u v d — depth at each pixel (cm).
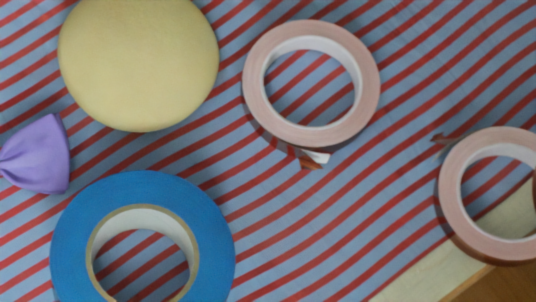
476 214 111.8
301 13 117.0
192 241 105.7
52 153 110.1
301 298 109.5
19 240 110.6
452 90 115.1
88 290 104.4
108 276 109.8
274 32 114.1
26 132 109.6
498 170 112.9
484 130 111.8
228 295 107.0
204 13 116.9
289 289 109.7
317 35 114.1
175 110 111.2
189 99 111.3
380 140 113.6
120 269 110.0
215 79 112.8
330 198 112.1
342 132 111.6
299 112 114.3
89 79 111.3
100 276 109.8
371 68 113.3
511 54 116.1
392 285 110.1
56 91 114.5
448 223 109.5
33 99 114.3
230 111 114.2
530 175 112.9
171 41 111.2
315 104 114.5
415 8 117.3
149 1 112.6
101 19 112.0
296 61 115.7
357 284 109.9
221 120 114.0
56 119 110.4
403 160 113.1
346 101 114.6
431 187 112.4
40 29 116.2
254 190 112.2
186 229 106.0
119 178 107.1
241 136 113.6
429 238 111.1
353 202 112.0
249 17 116.8
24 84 114.7
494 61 115.9
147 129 111.7
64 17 116.6
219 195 112.0
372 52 116.0
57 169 110.7
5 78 114.8
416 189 112.4
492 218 111.9
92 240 105.6
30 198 111.7
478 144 111.4
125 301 109.3
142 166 112.7
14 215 111.3
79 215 106.2
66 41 112.6
